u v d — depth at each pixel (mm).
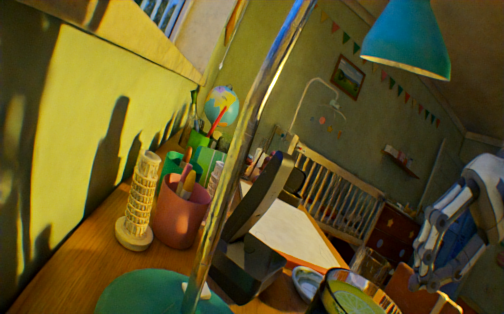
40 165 128
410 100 2734
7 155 87
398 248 2484
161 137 638
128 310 154
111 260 215
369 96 2619
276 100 2453
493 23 1095
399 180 2930
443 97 2753
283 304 309
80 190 216
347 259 2481
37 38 86
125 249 243
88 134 201
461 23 1428
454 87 2339
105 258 211
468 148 2930
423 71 249
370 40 215
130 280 185
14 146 92
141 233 263
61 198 174
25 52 80
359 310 146
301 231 585
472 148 2844
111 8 116
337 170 1986
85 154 206
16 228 105
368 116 2664
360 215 2251
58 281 146
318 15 2349
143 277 198
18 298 101
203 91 1501
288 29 131
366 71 2555
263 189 292
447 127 2955
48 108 121
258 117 138
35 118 109
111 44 182
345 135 2656
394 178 2905
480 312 1640
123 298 162
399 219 2391
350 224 2291
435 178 2823
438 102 2836
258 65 2357
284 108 2482
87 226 231
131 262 232
